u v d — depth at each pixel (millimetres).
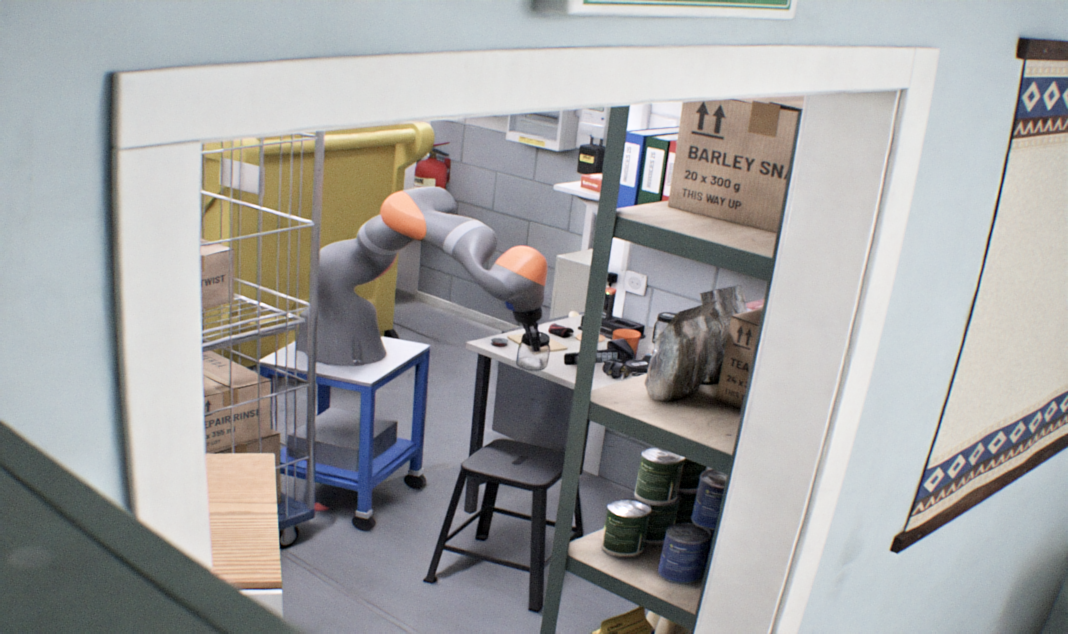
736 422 2054
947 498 2222
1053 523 2897
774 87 1306
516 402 4656
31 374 855
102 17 777
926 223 1716
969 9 1574
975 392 2100
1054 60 1793
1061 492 2825
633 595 2170
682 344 2076
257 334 3374
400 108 973
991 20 1631
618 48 1116
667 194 3529
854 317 1668
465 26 1000
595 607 3606
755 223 1935
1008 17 1666
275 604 2361
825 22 1349
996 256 1926
